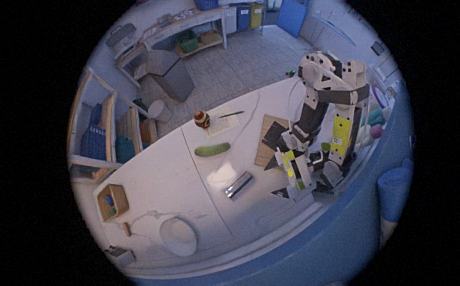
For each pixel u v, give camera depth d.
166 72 1.021
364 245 0.058
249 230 0.430
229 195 0.407
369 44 0.862
